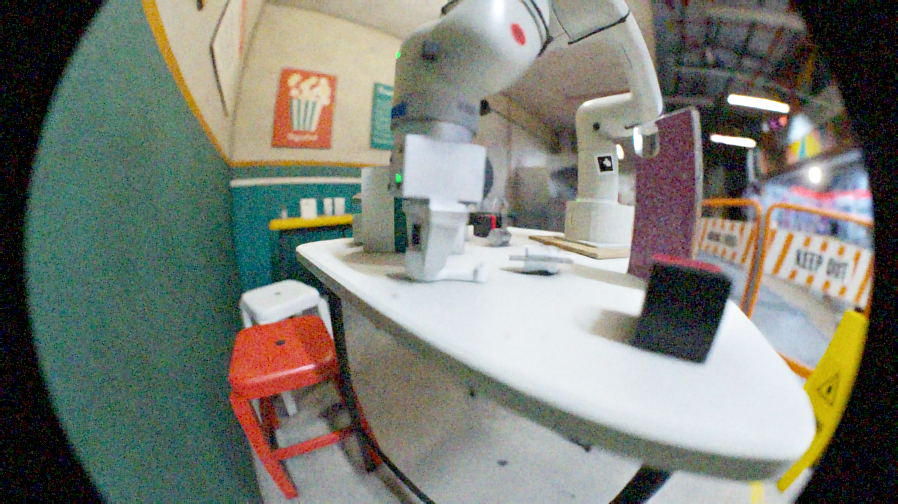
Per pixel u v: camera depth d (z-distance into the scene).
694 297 0.068
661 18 1.211
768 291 1.326
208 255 0.660
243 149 1.241
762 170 2.223
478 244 0.397
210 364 0.436
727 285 0.055
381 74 1.895
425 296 0.168
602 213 0.336
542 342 0.107
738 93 2.075
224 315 0.761
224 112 0.813
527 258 0.218
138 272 0.177
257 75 1.136
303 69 1.383
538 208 3.582
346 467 0.506
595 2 0.143
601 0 0.137
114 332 0.089
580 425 0.064
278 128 1.389
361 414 0.501
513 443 0.633
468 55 0.115
